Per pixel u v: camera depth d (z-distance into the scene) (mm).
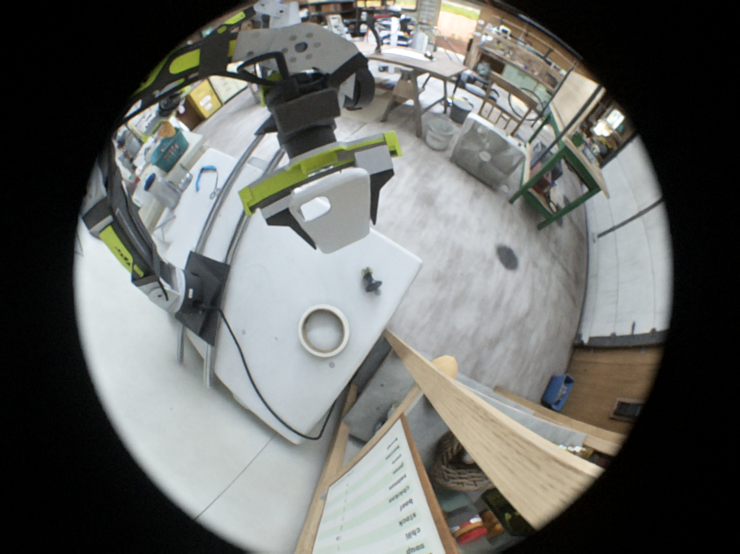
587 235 1374
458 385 195
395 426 210
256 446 276
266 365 324
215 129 1644
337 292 356
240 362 322
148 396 122
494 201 1369
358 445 525
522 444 58
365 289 336
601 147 761
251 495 125
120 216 57
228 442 225
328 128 153
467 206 1346
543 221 1247
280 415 303
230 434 252
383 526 57
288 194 179
